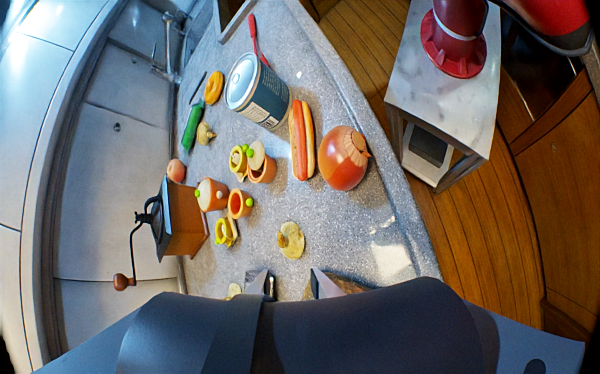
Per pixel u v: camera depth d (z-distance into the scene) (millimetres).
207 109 634
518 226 557
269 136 431
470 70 299
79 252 296
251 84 315
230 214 421
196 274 569
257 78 311
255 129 462
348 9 1373
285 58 435
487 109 280
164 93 910
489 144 277
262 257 404
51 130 187
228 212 461
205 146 605
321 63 373
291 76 416
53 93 190
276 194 400
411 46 403
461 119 323
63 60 220
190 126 621
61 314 163
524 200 542
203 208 438
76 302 235
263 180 380
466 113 315
